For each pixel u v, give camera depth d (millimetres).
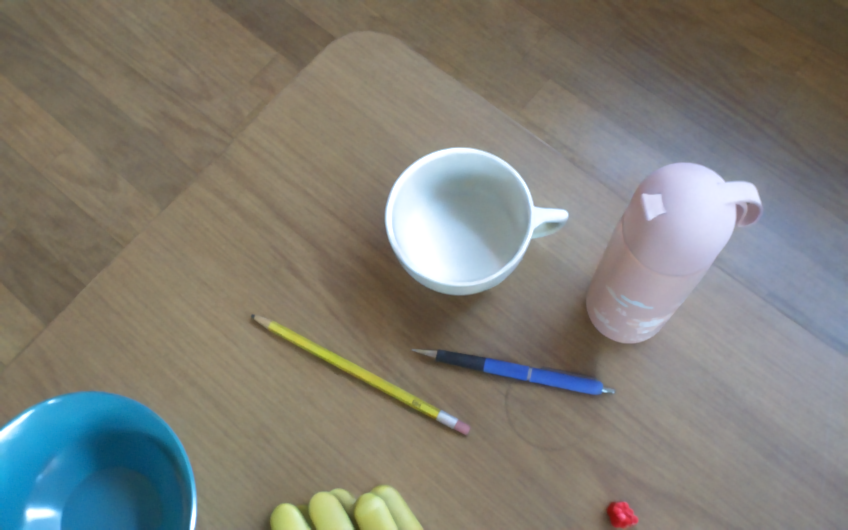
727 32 1166
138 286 636
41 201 1133
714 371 595
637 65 1156
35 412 543
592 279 584
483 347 608
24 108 1181
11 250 1111
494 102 1148
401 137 666
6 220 1126
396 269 631
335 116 675
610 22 1180
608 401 591
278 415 599
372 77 685
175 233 649
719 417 584
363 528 560
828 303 1036
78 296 636
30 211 1129
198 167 1138
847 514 560
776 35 1160
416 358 608
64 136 1163
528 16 1190
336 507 564
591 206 639
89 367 618
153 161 1144
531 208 582
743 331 603
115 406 549
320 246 640
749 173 1096
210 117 1162
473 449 585
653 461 577
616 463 578
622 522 554
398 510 569
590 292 583
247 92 1172
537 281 622
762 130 1115
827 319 1029
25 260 1106
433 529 569
